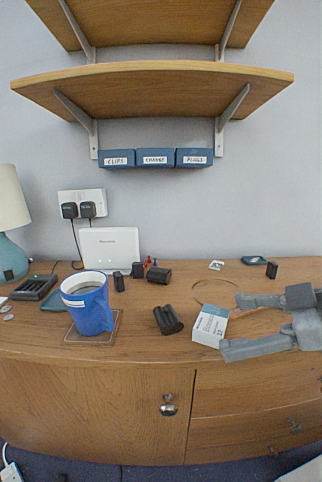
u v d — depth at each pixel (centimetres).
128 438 36.1
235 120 49.0
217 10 29.6
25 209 46.0
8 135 48.4
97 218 58.0
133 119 48.8
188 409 31.0
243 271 51.8
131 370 26.6
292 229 60.2
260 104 37.5
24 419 34.6
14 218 41.3
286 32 39.7
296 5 36.3
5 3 34.0
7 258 43.7
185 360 25.2
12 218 40.8
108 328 26.1
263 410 32.8
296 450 49.0
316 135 49.9
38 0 23.3
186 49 42.4
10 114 46.4
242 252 62.6
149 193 55.8
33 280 43.3
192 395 30.5
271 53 42.2
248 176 54.4
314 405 33.9
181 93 34.5
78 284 31.5
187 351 26.7
